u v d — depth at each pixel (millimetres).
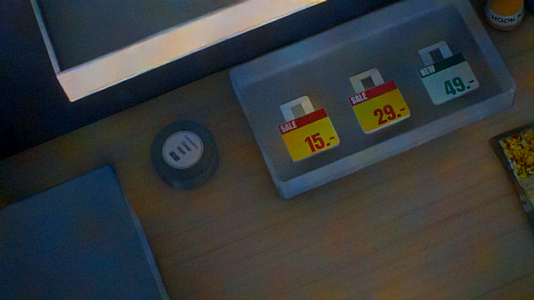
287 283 902
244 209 931
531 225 900
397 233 909
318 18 977
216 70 987
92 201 837
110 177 843
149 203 941
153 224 933
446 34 977
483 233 902
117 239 823
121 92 960
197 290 907
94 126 975
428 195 920
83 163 962
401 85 962
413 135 942
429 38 977
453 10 986
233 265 912
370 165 935
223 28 637
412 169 930
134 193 946
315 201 927
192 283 910
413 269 896
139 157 959
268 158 947
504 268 889
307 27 983
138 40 620
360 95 954
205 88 979
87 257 819
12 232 833
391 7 993
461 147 934
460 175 924
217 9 622
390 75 967
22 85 897
